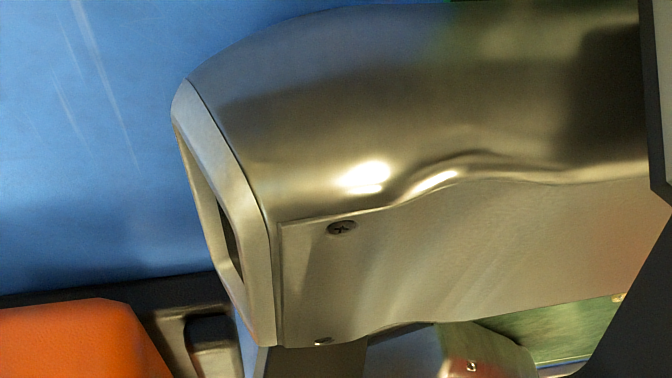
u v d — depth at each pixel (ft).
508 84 0.240
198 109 0.233
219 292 0.506
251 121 0.229
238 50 0.236
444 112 0.233
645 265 0.182
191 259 0.491
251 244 0.245
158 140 0.345
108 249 0.450
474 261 0.321
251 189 0.231
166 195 0.398
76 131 0.325
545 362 1.157
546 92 0.242
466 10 0.247
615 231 0.313
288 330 0.356
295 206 0.232
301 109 0.228
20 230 0.404
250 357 0.783
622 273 0.385
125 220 0.417
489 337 0.796
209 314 0.508
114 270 0.483
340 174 0.227
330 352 0.430
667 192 0.194
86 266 0.468
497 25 0.245
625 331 0.181
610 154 0.246
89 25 0.264
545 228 0.290
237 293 0.385
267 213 0.234
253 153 0.227
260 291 0.293
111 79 0.295
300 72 0.230
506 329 0.862
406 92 0.231
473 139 0.234
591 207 0.277
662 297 0.174
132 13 0.262
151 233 0.440
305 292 0.303
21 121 0.310
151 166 0.366
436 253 0.309
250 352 0.762
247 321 0.382
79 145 0.336
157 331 0.519
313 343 0.390
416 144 0.229
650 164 0.196
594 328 0.964
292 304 0.317
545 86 0.242
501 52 0.242
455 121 0.233
